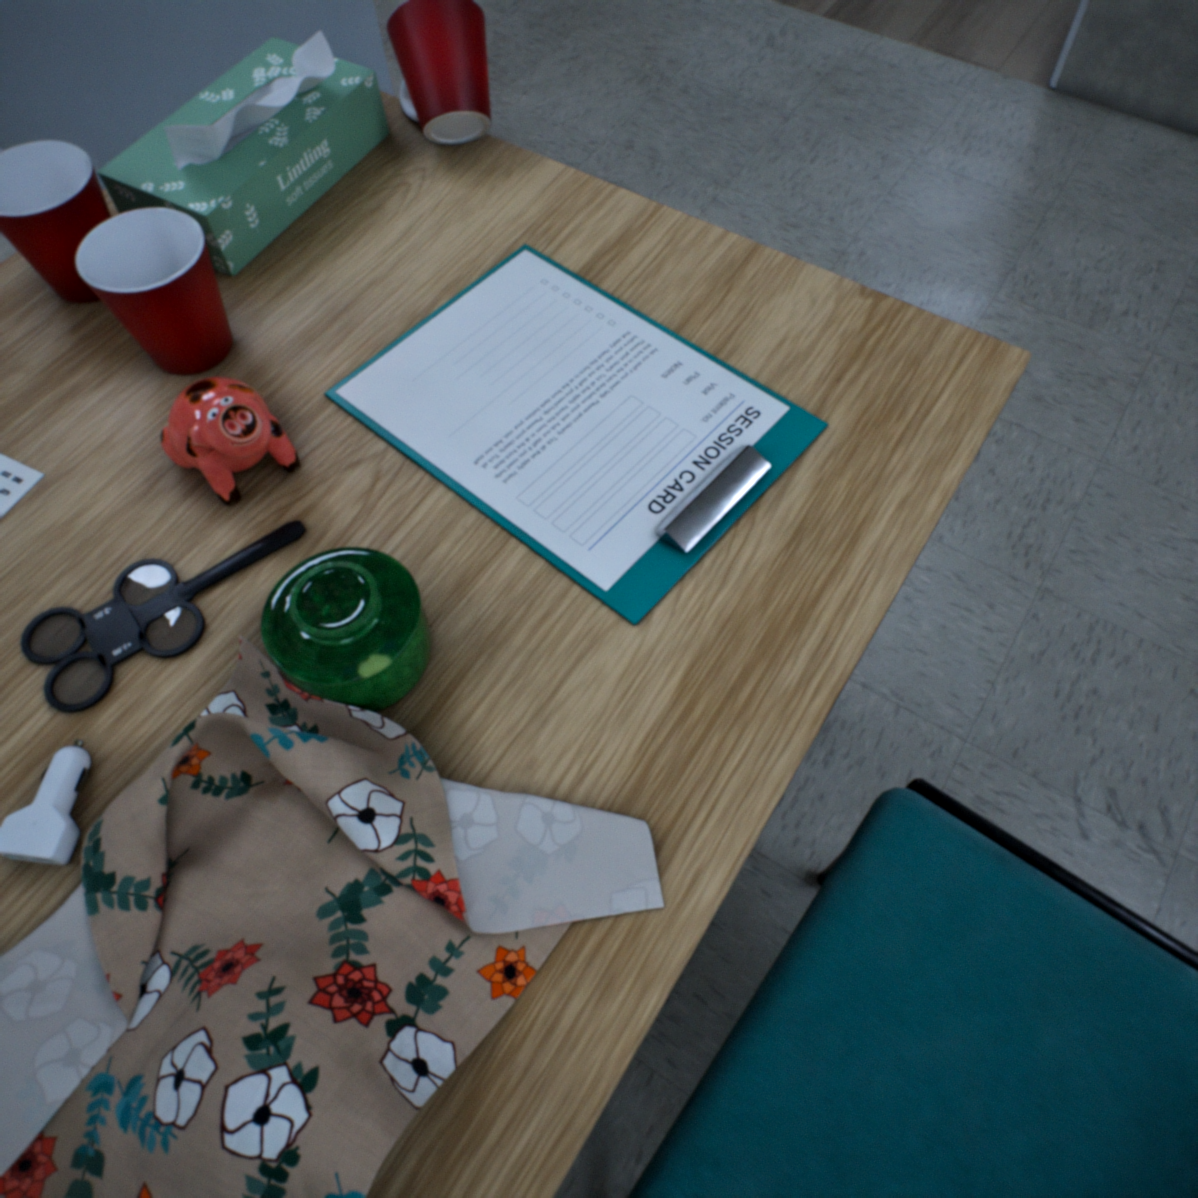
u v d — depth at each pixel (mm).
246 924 516
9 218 712
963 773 1351
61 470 710
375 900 525
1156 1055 752
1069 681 1424
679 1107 1138
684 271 817
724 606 645
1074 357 1765
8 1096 480
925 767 1356
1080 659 1443
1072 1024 764
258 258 829
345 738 594
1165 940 835
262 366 763
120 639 631
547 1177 475
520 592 652
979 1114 732
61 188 782
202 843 559
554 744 595
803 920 823
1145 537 1557
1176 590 1505
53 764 571
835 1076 746
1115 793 1334
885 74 2237
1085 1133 725
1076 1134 725
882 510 685
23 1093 479
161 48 1322
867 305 794
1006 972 785
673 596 650
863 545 670
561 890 546
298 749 550
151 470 709
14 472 707
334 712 585
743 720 602
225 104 842
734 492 683
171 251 736
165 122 829
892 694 1416
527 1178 475
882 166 2060
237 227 799
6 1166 470
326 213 860
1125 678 1426
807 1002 774
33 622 638
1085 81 2148
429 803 556
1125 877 1274
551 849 553
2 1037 490
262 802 563
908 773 1352
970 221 1965
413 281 813
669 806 574
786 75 2238
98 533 680
